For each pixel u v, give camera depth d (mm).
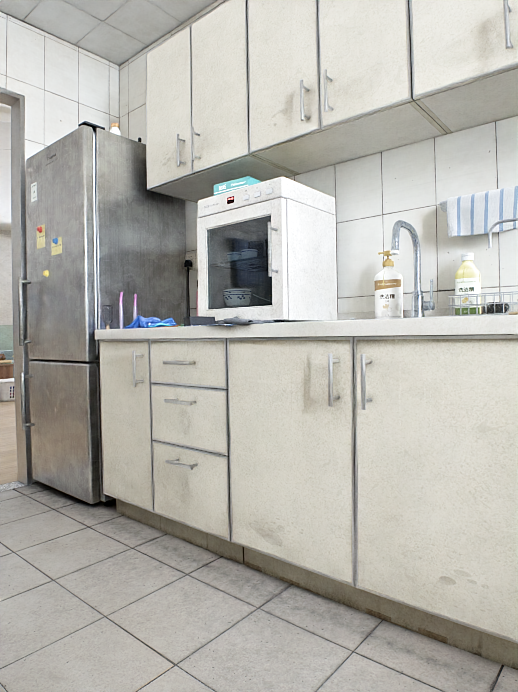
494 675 1001
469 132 1543
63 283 2120
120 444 1889
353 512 1209
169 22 2442
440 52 1285
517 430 957
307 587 1382
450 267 1598
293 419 1328
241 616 1257
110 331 1879
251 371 1425
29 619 1242
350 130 1557
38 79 2455
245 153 1761
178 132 2007
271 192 1587
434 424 1069
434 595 1075
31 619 1242
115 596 1361
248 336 1403
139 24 2450
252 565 1521
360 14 1439
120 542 1733
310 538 1299
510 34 1167
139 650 1117
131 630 1197
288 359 1334
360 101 1450
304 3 1573
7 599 1339
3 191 5993
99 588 1405
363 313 1799
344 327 1193
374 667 1045
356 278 1832
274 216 1578
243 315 1680
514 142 1456
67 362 2135
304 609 1285
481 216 1456
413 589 1108
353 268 1840
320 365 1265
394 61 1373
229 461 1493
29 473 2426
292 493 1336
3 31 2309
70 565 1551
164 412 1700
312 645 1129
